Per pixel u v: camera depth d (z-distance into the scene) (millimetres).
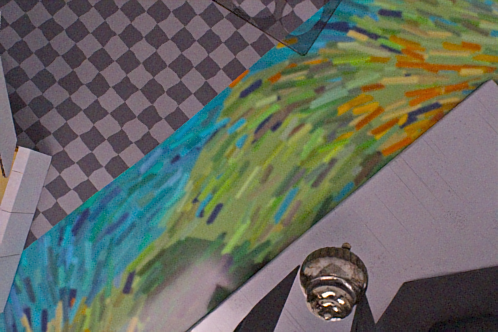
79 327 623
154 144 635
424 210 614
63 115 638
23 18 646
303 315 607
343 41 644
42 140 636
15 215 579
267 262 627
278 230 629
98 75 641
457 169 617
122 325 623
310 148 635
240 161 635
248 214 631
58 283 626
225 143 636
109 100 639
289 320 607
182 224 630
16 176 568
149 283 626
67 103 639
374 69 641
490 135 619
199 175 634
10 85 640
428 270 610
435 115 638
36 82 639
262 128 637
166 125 637
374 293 608
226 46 643
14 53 643
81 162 634
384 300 608
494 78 640
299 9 645
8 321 624
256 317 425
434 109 638
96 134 636
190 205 632
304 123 637
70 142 636
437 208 614
